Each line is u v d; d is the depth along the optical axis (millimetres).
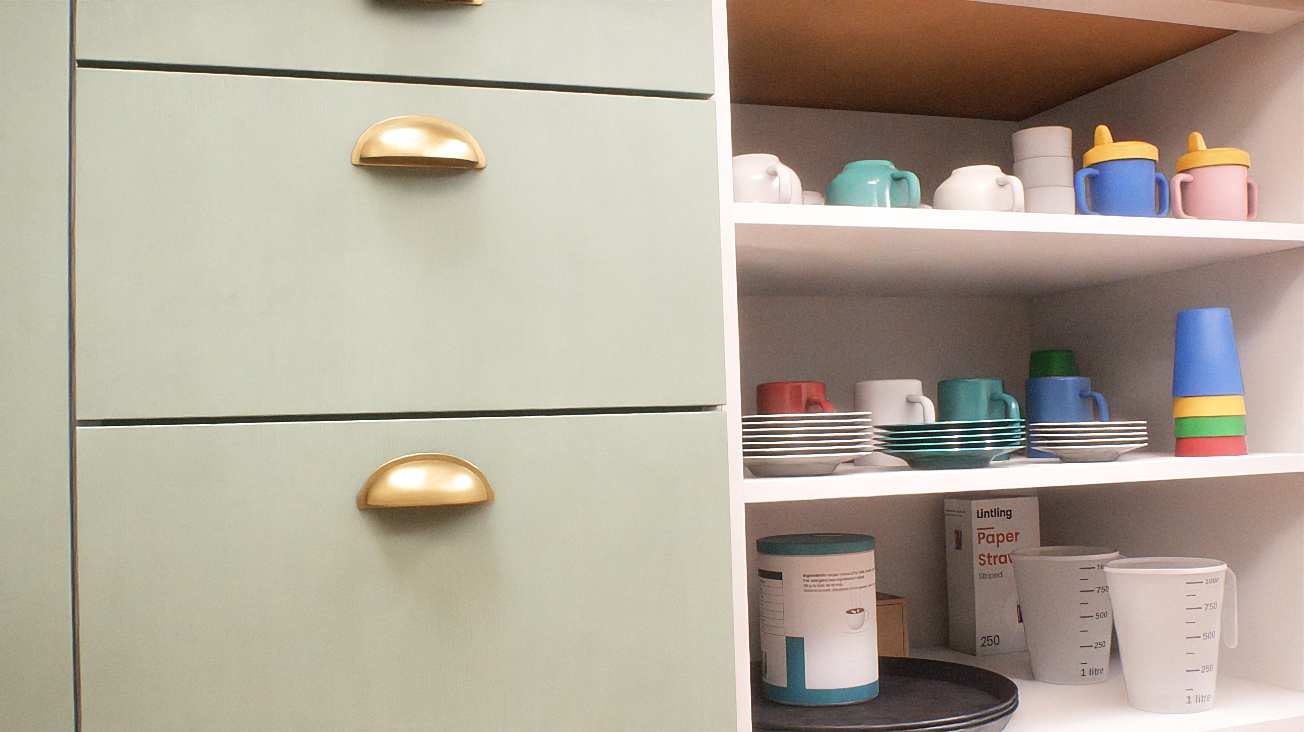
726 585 1013
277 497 906
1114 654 1587
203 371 894
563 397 979
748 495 1056
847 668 1283
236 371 902
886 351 1709
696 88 1030
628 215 1005
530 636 959
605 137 1003
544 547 967
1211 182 1306
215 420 1426
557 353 979
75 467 880
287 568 905
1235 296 1408
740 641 1033
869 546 1313
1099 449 1214
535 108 985
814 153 1692
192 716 878
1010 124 1797
